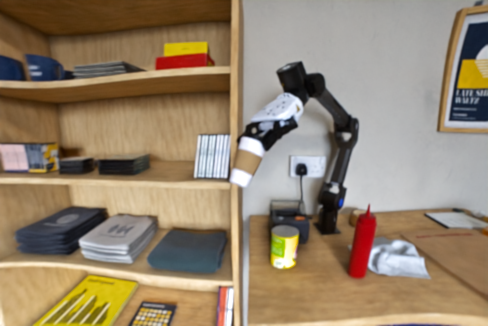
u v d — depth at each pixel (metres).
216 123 0.915
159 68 0.614
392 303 0.442
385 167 0.972
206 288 1.079
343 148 0.823
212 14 0.760
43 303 0.829
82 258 0.710
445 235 0.703
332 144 0.954
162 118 0.912
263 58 0.886
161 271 0.694
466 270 0.521
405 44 0.856
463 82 0.872
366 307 0.439
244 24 0.856
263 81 0.905
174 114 0.908
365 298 0.467
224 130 0.921
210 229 1.009
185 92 0.884
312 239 0.774
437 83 0.887
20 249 0.694
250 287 0.533
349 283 0.528
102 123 0.916
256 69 0.895
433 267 0.555
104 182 0.606
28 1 0.633
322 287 0.522
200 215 0.996
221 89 0.832
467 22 0.824
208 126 0.918
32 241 0.706
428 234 0.718
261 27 0.858
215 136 0.620
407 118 0.924
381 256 0.584
